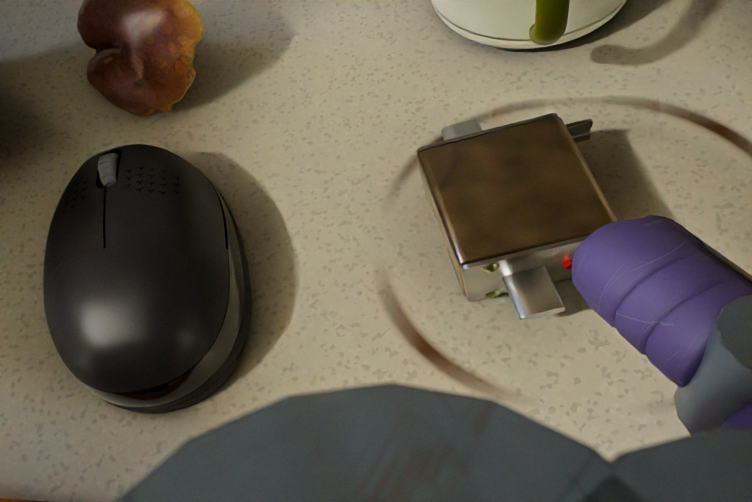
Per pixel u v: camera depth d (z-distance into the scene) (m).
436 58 0.271
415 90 0.265
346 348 0.216
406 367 0.210
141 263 0.200
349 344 0.217
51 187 0.268
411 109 0.260
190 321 0.198
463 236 0.196
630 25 0.264
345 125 0.261
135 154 0.233
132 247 0.203
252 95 0.276
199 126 0.273
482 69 0.265
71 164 0.273
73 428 0.217
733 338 0.088
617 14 0.268
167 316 0.195
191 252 0.207
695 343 0.093
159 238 0.205
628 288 0.102
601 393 0.198
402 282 0.225
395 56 0.275
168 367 0.197
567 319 0.210
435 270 0.225
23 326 0.239
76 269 0.202
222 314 0.206
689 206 0.223
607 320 0.107
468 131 0.230
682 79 0.248
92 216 0.213
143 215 0.210
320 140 0.260
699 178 0.227
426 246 0.230
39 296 0.244
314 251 0.236
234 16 0.301
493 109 0.254
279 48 0.287
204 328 0.201
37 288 0.246
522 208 0.197
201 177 0.239
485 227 0.196
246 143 0.265
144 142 0.273
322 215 0.243
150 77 0.258
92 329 0.195
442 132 0.233
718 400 0.090
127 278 0.197
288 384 0.213
